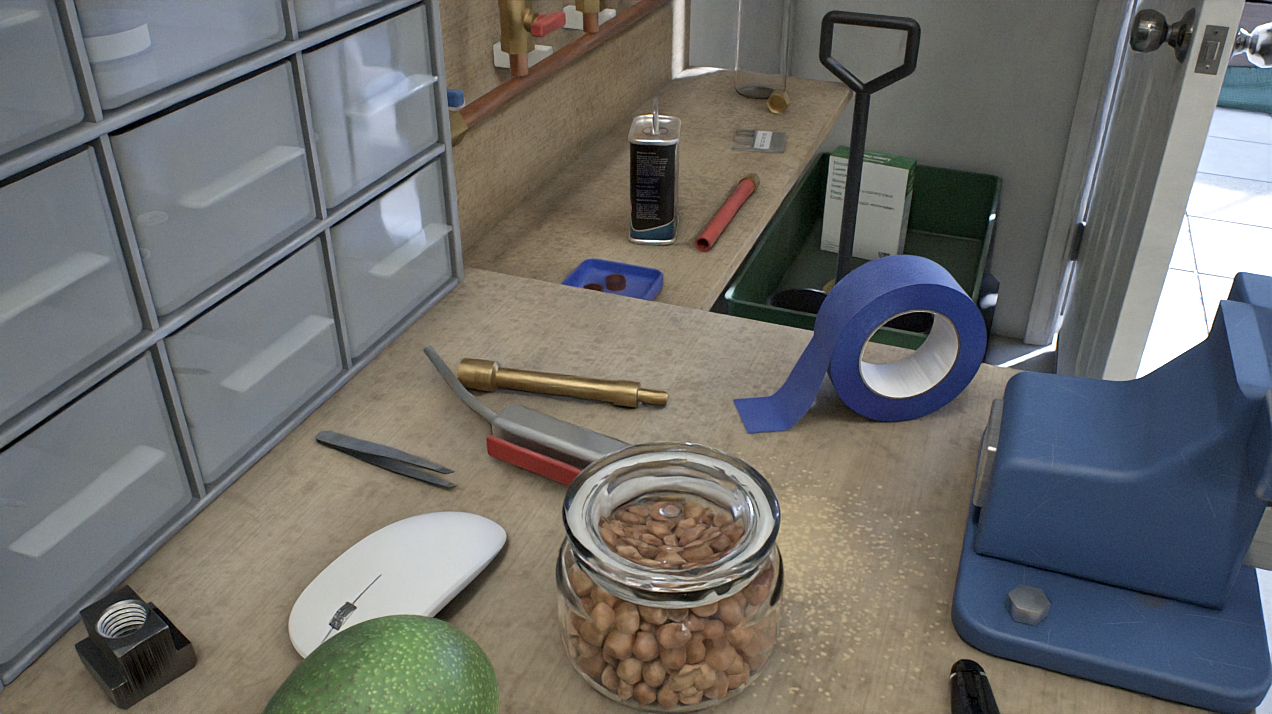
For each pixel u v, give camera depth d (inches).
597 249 40.02
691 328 26.25
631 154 38.66
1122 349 55.43
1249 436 15.31
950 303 21.29
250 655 17.03
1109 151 78.67
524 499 20.52
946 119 88.50
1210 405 16.17
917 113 89.16
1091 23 80.48
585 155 48.61
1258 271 108.31
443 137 26.05
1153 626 16.82
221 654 17.04
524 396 23.62
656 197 39.28
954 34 84.75
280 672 16.73
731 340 25.75
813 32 88.92
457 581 17.55
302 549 19.24
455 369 24.59
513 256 39.50
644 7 44.98
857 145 58.74
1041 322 93.88
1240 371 15.37
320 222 22.01
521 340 25.74
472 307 27.17
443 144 26.09
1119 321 54.72
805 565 18.92
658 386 23.98
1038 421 17.92
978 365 22.24
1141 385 18.34
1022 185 88.93
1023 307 94.45
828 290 82.96
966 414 23.03
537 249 40.02
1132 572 17.24
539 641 17.35
